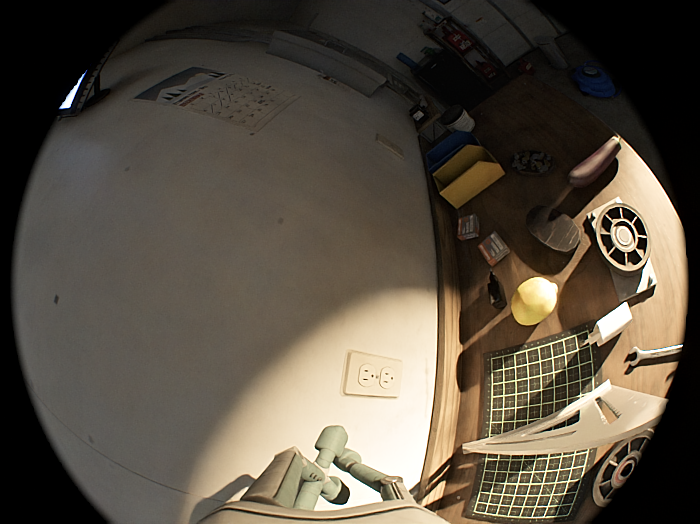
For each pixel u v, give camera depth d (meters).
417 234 0.484
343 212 0.379
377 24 1.186
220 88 0.309
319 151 0.402
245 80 0.361
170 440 0.138
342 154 0.439
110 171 0.152
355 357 0.296
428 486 0.263
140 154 0.190
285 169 0.340
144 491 0.075
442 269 0.459
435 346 0.402
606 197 0.159
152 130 0.204
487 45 0.994
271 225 0.296
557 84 0.596
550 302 0.235
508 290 0.359
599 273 0.181
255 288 0.259
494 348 0.348
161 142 0.216
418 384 0.350
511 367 0.297
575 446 0.050
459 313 0.444
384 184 0.482
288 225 0.311
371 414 0.286
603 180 0.158
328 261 0.330
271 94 0.390
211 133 0.276
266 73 0.420
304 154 0.376
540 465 0.153
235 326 0.231
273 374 0.237
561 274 0.257
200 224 0.238
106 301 0.139
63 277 0.090
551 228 0.276
